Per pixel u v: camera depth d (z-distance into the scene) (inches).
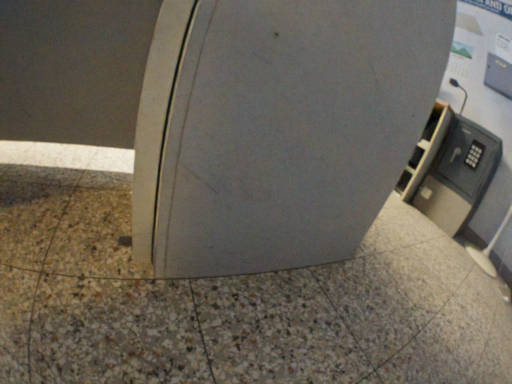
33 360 5.65
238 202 13.89
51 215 15.49
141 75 21.77
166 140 10.43
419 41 11.54
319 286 19.49
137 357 9.76
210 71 9.18
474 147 38.28
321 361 12.78
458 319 18.39
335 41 10.12
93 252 14.66
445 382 10.15
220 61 9.07
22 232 12.37
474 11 31.24
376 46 10.95
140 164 11.81
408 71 12.77
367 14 9.56
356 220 20.29
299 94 11.29
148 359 9.93
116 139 24.56
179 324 12.69
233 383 10.27
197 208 13.05
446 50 12.75
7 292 7.79
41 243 12.77
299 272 20.46
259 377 10.99
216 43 8.55
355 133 14.20
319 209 17.15
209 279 16.76
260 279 18.37
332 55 10.55
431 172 50.86
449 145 45.55
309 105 11.86
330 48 10.28
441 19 10.73
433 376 11.22
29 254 11.36
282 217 16.09
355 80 11.89
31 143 23.07
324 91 11.66
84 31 16.12
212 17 7.82
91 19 15.69
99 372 7.87
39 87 16.78
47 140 20.52
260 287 17.60
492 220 41.07
